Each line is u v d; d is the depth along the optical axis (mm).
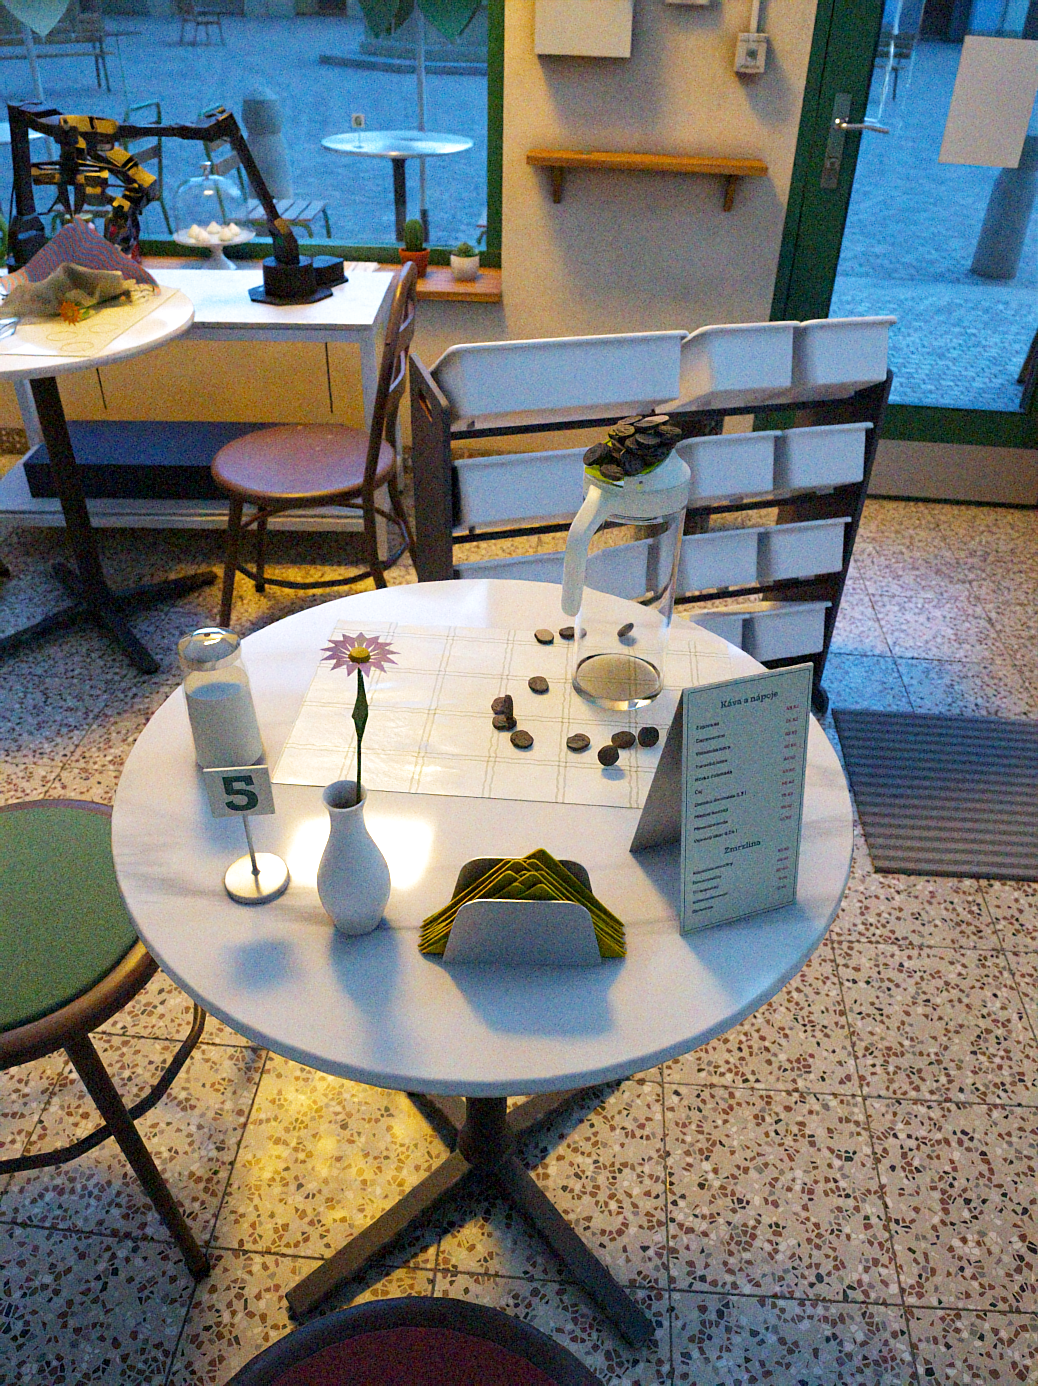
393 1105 1452
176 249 3098
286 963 748
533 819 881
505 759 944
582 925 727
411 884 816
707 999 732
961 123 2529
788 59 2462
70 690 2236
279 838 853
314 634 1107
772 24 2419
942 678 2365
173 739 955
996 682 2358
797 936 782
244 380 3069
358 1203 1333
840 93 2499
